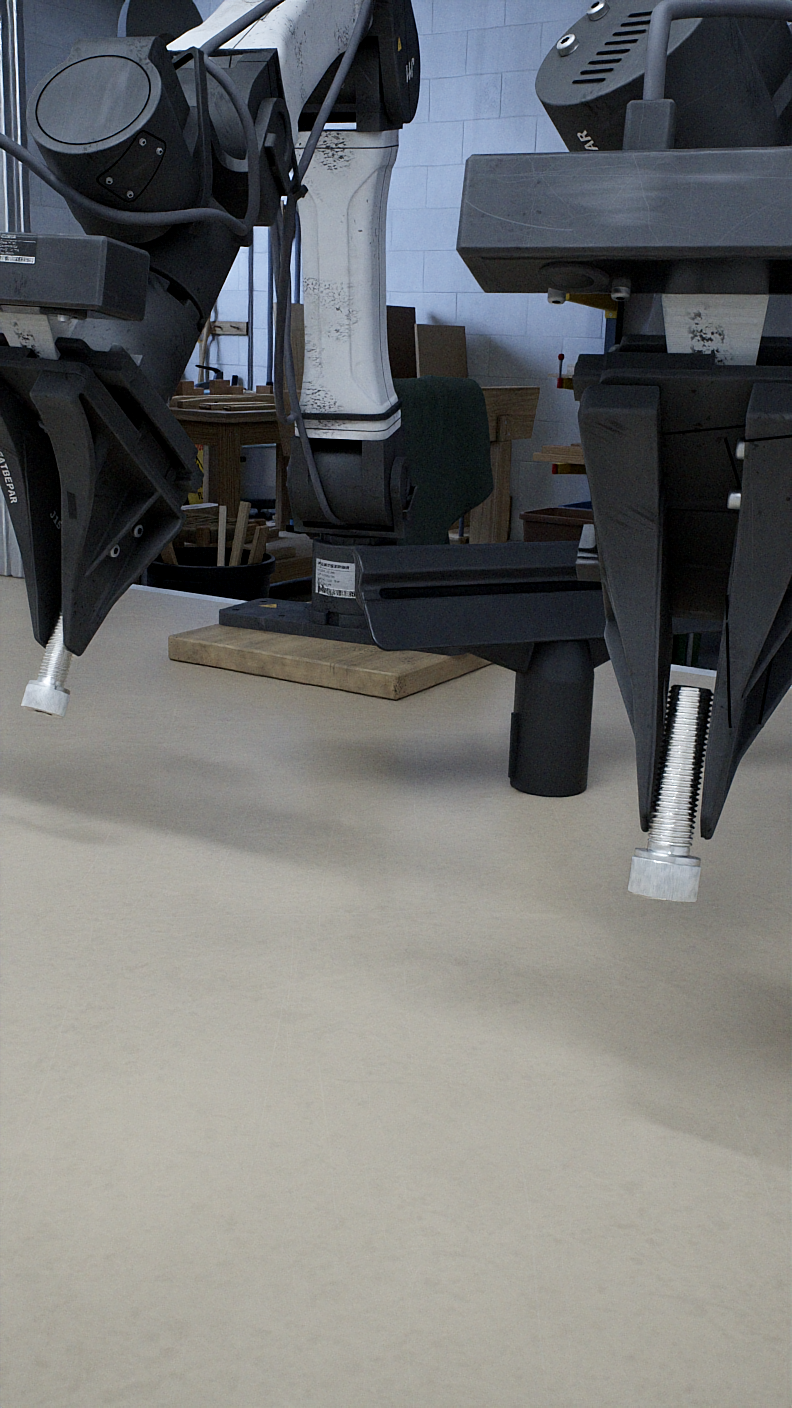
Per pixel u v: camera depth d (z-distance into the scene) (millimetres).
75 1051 455
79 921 556
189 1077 442
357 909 576
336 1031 474
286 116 666
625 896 598
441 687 951
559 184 342
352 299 909
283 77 679
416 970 522
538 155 344
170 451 631
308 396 940
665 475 393
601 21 409
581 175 341
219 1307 338
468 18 7435
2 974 508
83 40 575
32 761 760
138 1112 421
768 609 375
